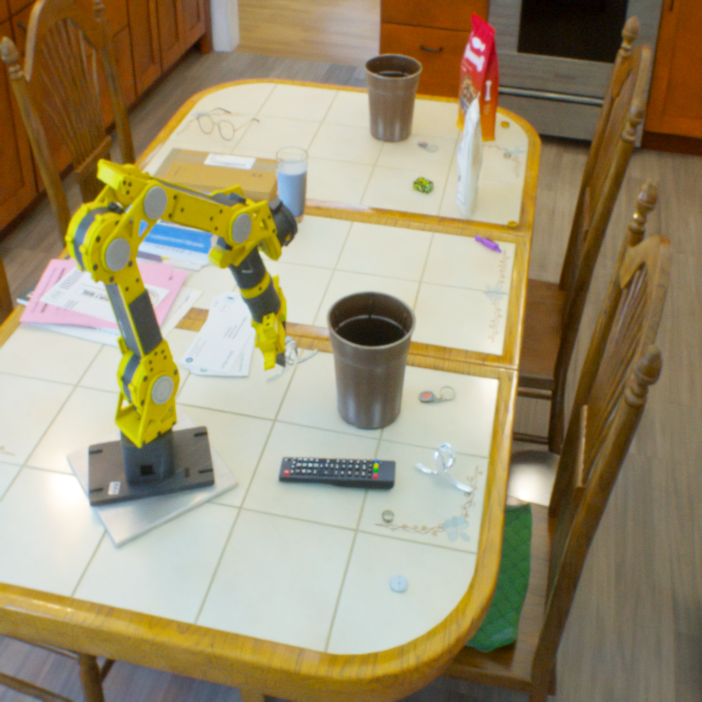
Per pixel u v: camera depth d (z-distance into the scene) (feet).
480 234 7.359
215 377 5.968
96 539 4.931
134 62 14.851
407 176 8.084
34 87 7.555
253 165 7.961
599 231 7.033
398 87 8.298
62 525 5.002
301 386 5.911
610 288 5.846
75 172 8.144
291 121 8.904
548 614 5.315
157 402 4.977
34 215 13.017
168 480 5.166
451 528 5.022
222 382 5.931
